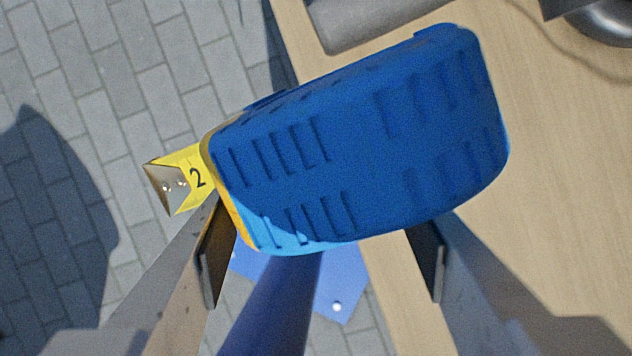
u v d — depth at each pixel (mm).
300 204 82
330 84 79
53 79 1224
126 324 64
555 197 278
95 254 1283
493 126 82
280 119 78
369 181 77
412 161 75
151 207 1240
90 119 1226
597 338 53
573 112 270
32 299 1332
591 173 274
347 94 73
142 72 1188
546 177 277
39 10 1201
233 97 1166
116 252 1274
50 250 1300
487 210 285
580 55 265
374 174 76
